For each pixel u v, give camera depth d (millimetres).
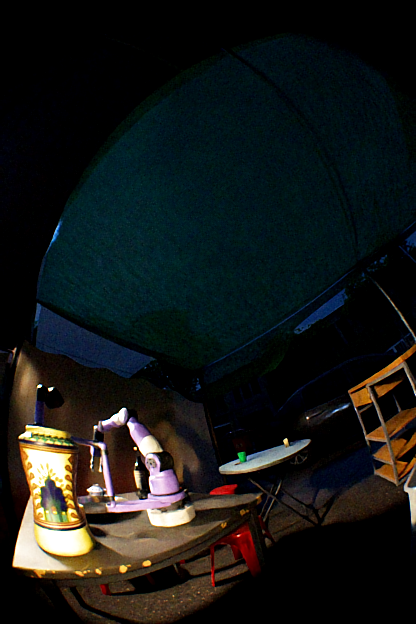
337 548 303
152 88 518
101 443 403
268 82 331
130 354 2513
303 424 2557
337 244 1314
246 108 514
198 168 818
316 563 265
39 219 932
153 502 356
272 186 925
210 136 666
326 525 588
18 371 973
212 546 492
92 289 1371
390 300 1201
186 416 2094
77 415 1223
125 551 161
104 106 510
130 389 1781
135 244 1143
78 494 797
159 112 508
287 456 922
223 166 819
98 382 1550
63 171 774
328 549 335
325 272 1564
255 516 399
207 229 1133
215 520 325
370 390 967
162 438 1709
